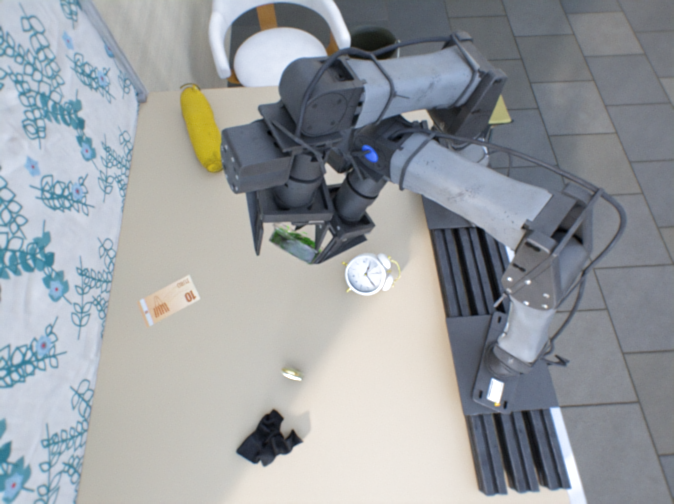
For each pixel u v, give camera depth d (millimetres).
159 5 1277
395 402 737
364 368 762
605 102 2137
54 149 680
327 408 733
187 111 938
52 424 629
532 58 2270
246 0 1576
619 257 1771
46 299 635
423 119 1010
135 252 860
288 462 697
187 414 729
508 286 427
